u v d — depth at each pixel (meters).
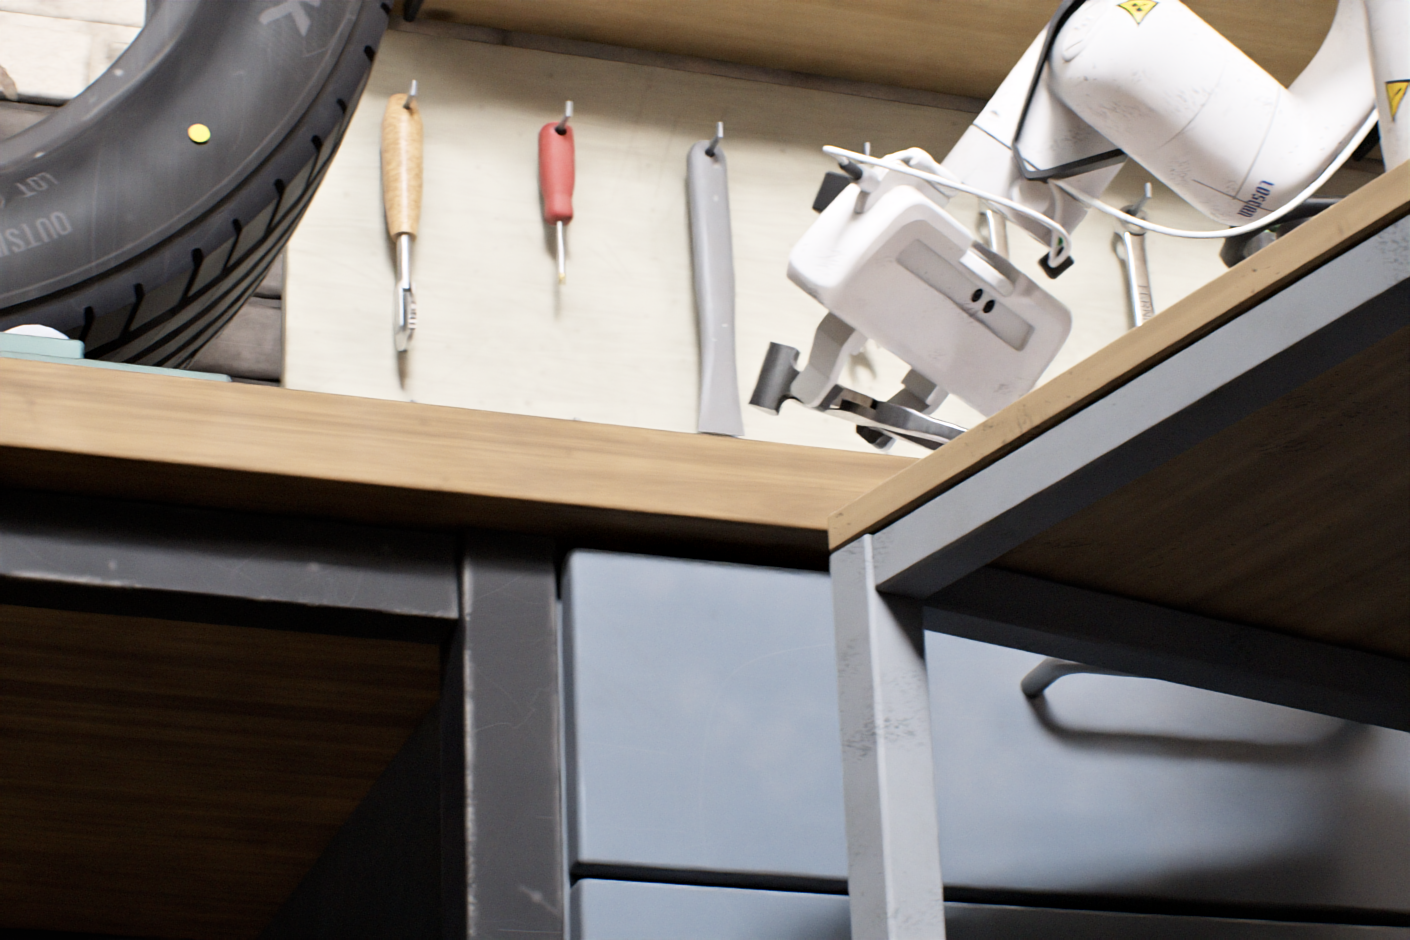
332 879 1.737
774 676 1.400
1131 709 1.449
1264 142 1.665
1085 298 2.374
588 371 2.220
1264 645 1.336
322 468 1.351
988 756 1.417
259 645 1.507
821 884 1.373
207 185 1.597
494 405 2.187
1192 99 1.648
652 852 1.349
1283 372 1.079
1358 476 1.213
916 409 1.800
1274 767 1.460
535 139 2.282
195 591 1.349
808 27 2.340
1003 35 2.358
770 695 1.396
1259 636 1.337
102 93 1.633
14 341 1.497
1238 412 1.105
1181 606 1.320
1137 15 1.639
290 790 1.684
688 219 2.294
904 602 1.238
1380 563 1.288
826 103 2.372
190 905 1.852
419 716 1.594
